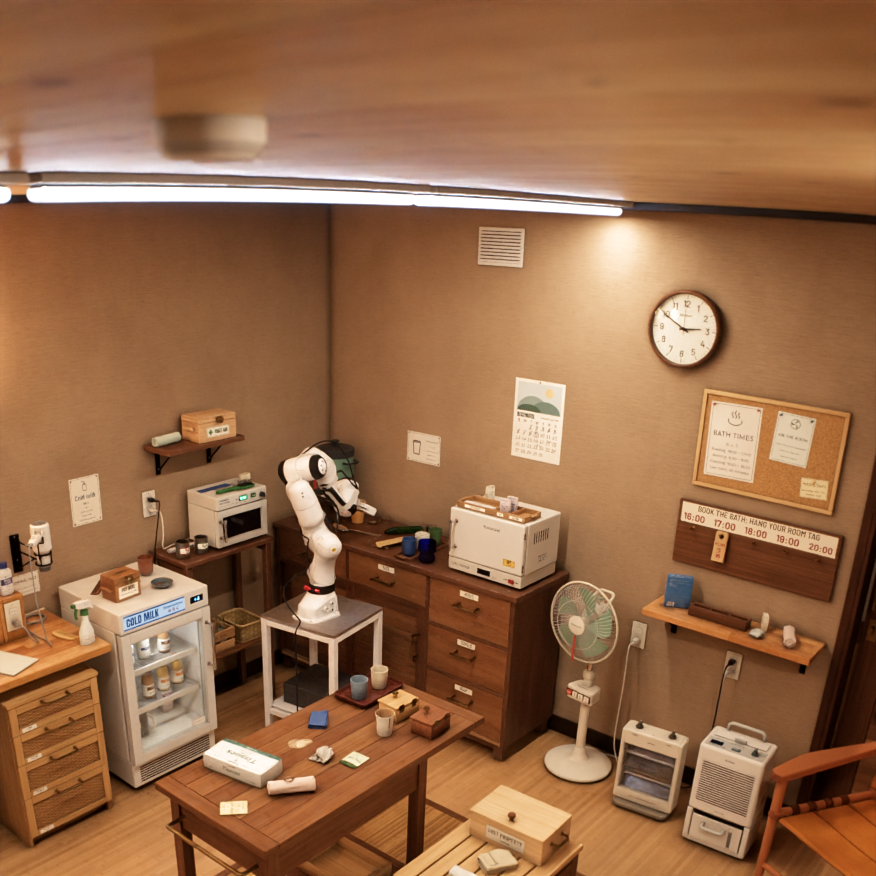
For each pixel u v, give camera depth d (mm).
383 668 3482
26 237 3461
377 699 3369
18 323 3547
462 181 2294
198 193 2101
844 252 3129
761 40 410
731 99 611
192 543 4411
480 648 4247
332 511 5088
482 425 4400
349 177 2201
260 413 4652
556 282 3915
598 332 3861
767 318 3383
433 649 4443
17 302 3517
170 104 734
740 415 3560
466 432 4474
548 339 4028
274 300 4502
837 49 414
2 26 408
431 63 528
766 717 3882
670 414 3764
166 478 4328
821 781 3937
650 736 3891
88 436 3944
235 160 874
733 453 3627
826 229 3143
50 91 635
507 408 4279
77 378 3820
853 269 3127
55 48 470
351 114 814
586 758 4323
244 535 4452
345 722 3249
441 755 4435
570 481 4178
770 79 516
